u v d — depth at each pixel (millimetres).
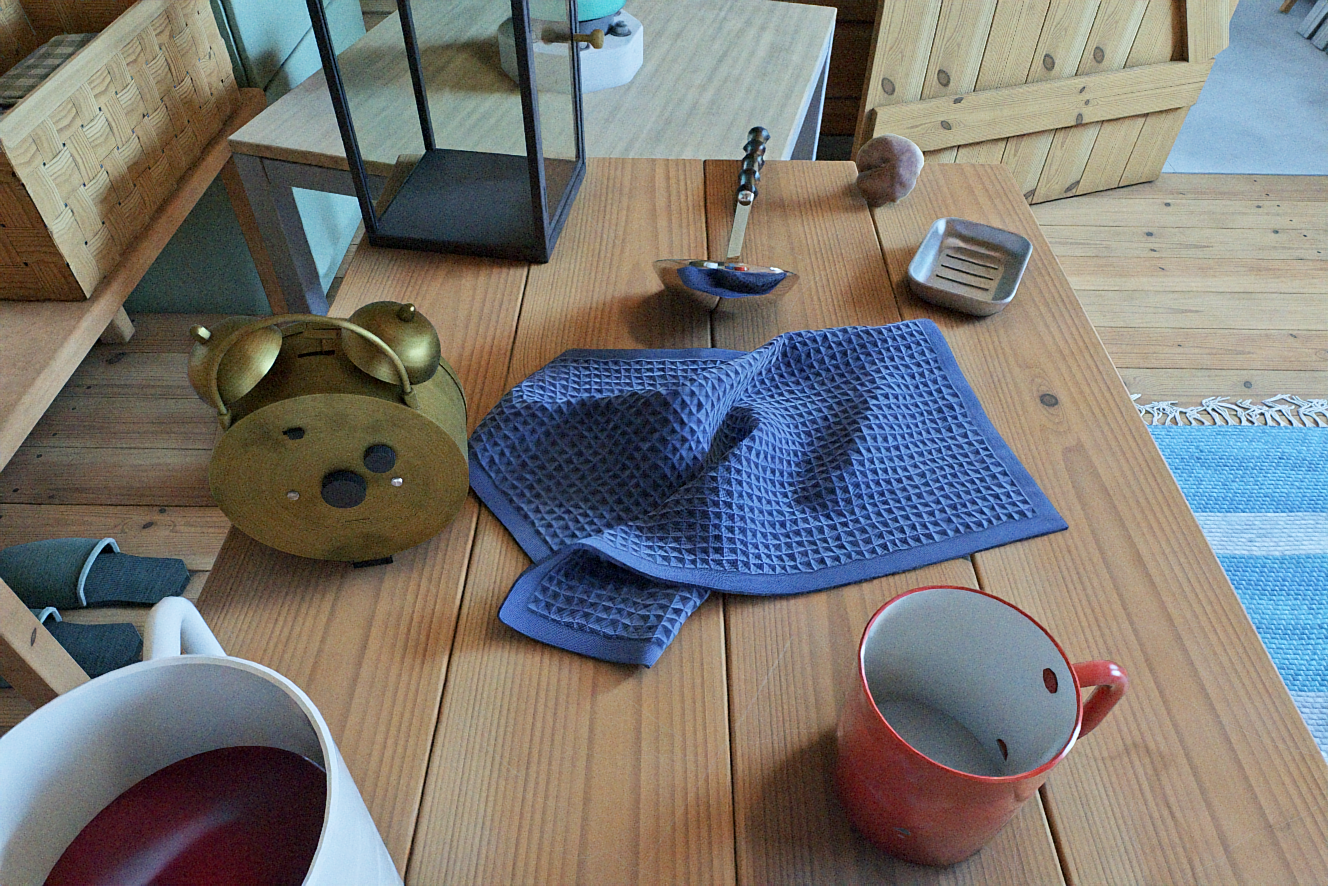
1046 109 1784
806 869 361
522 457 507
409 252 669
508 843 366
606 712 408
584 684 418
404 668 423
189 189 1141
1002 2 1603
